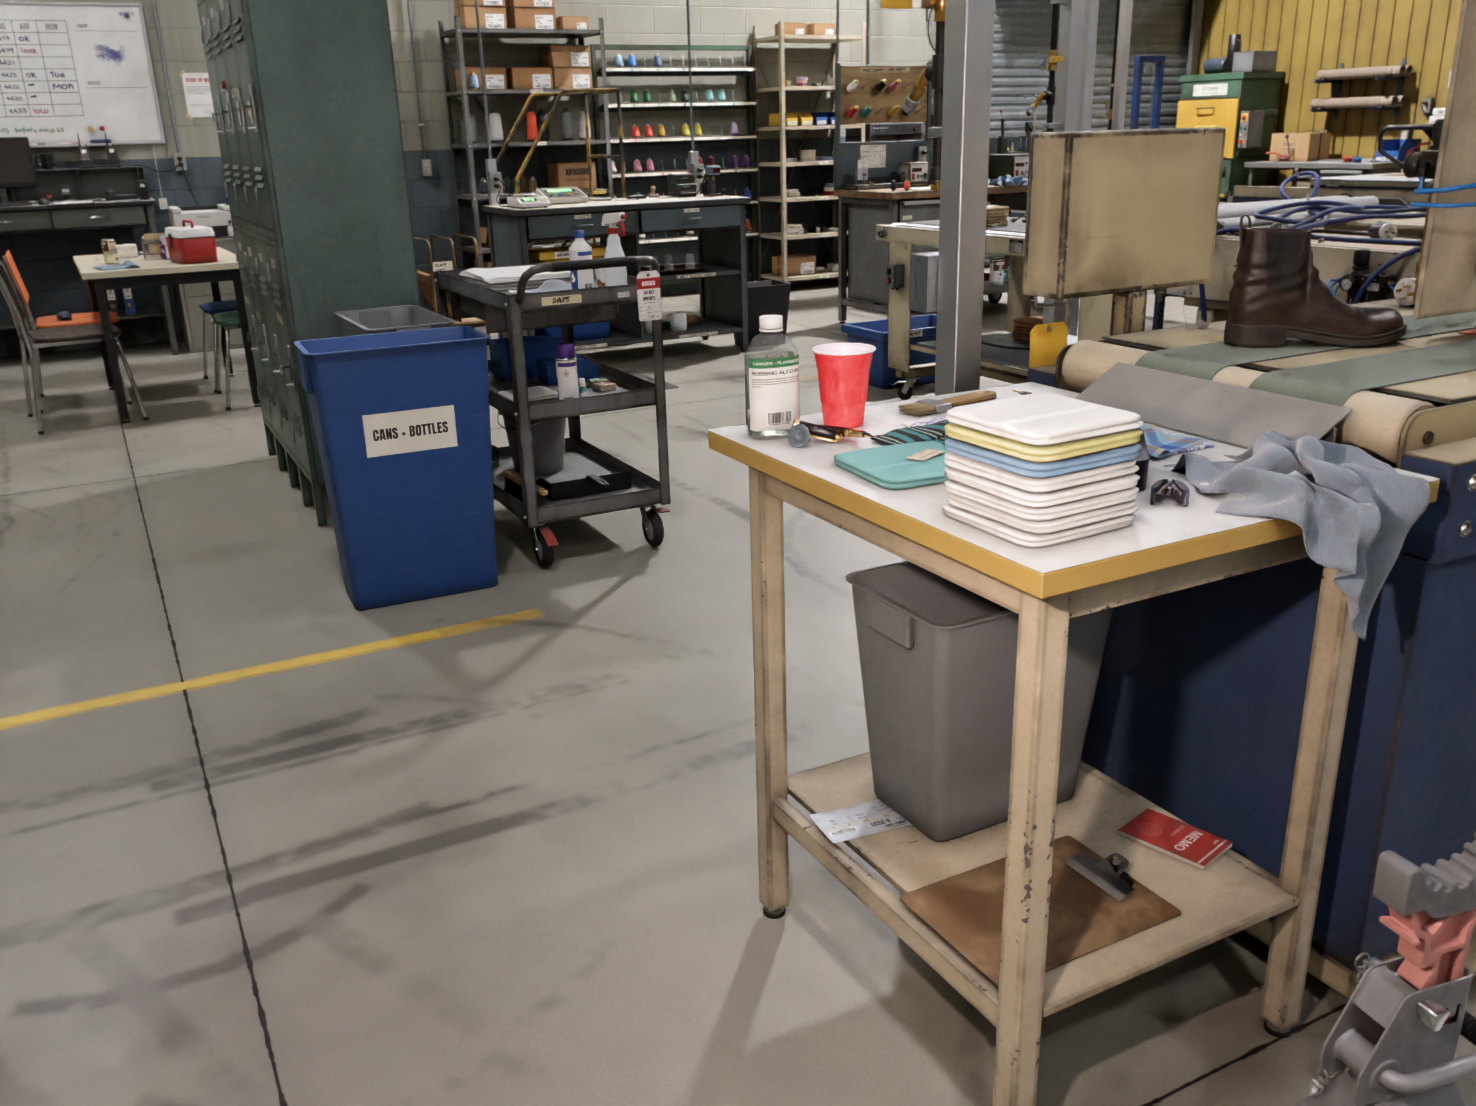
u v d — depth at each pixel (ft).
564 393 12.299
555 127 30.885
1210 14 39.408
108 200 25.608
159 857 7.705
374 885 7.351
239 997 6.418
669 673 10.122
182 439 18.711
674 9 31.461
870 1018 6.137
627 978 6.478
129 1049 6.070
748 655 10.426
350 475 11.180
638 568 12.591
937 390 7.427
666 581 12.203
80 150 25.841
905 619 5.780
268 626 11.351
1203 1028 6.005
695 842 7.702
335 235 13.452
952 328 7.189
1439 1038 4.433
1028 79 37.021
